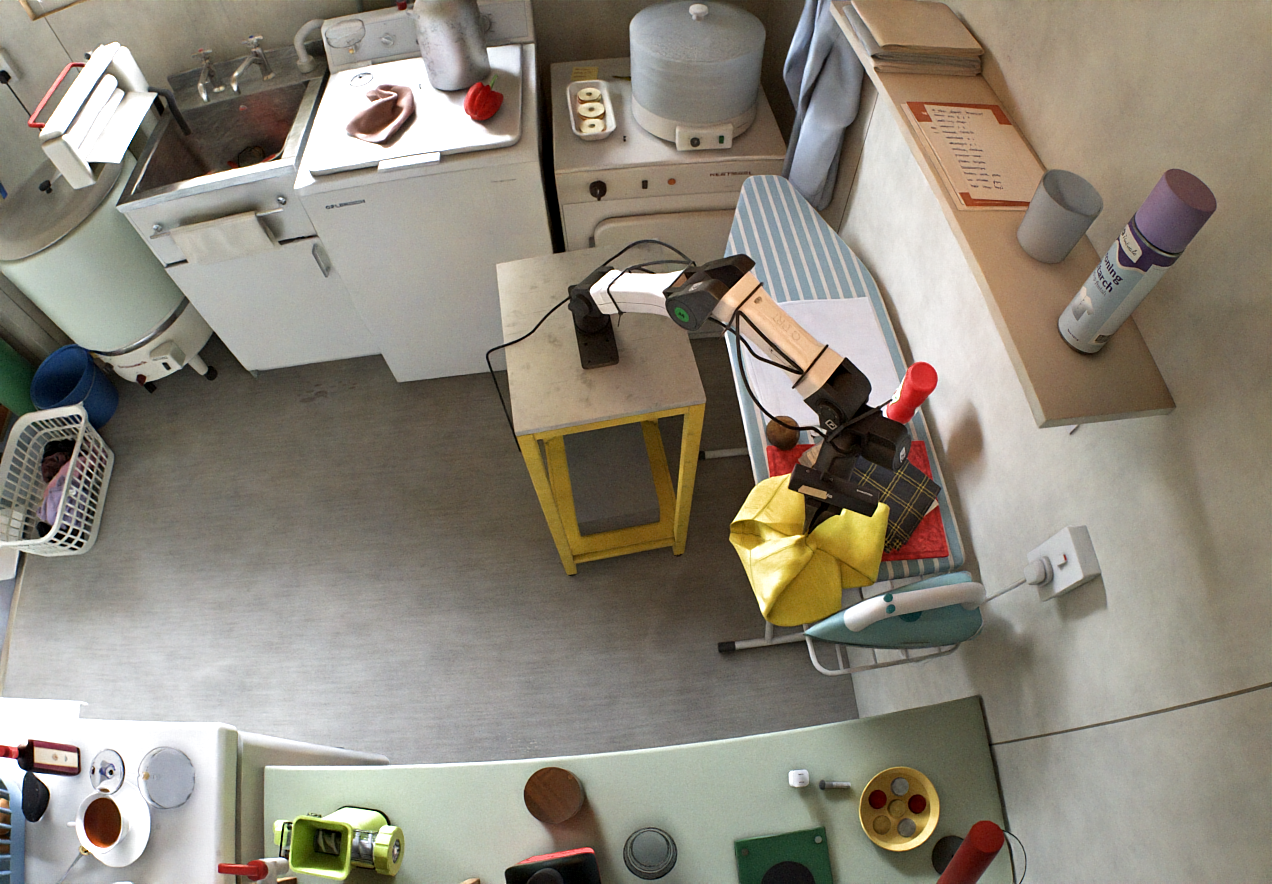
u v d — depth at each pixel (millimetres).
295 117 1637
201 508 2090
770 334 911
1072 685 829
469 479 2131
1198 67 495
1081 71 665
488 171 1530
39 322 2154
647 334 1291
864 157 1373
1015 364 651
